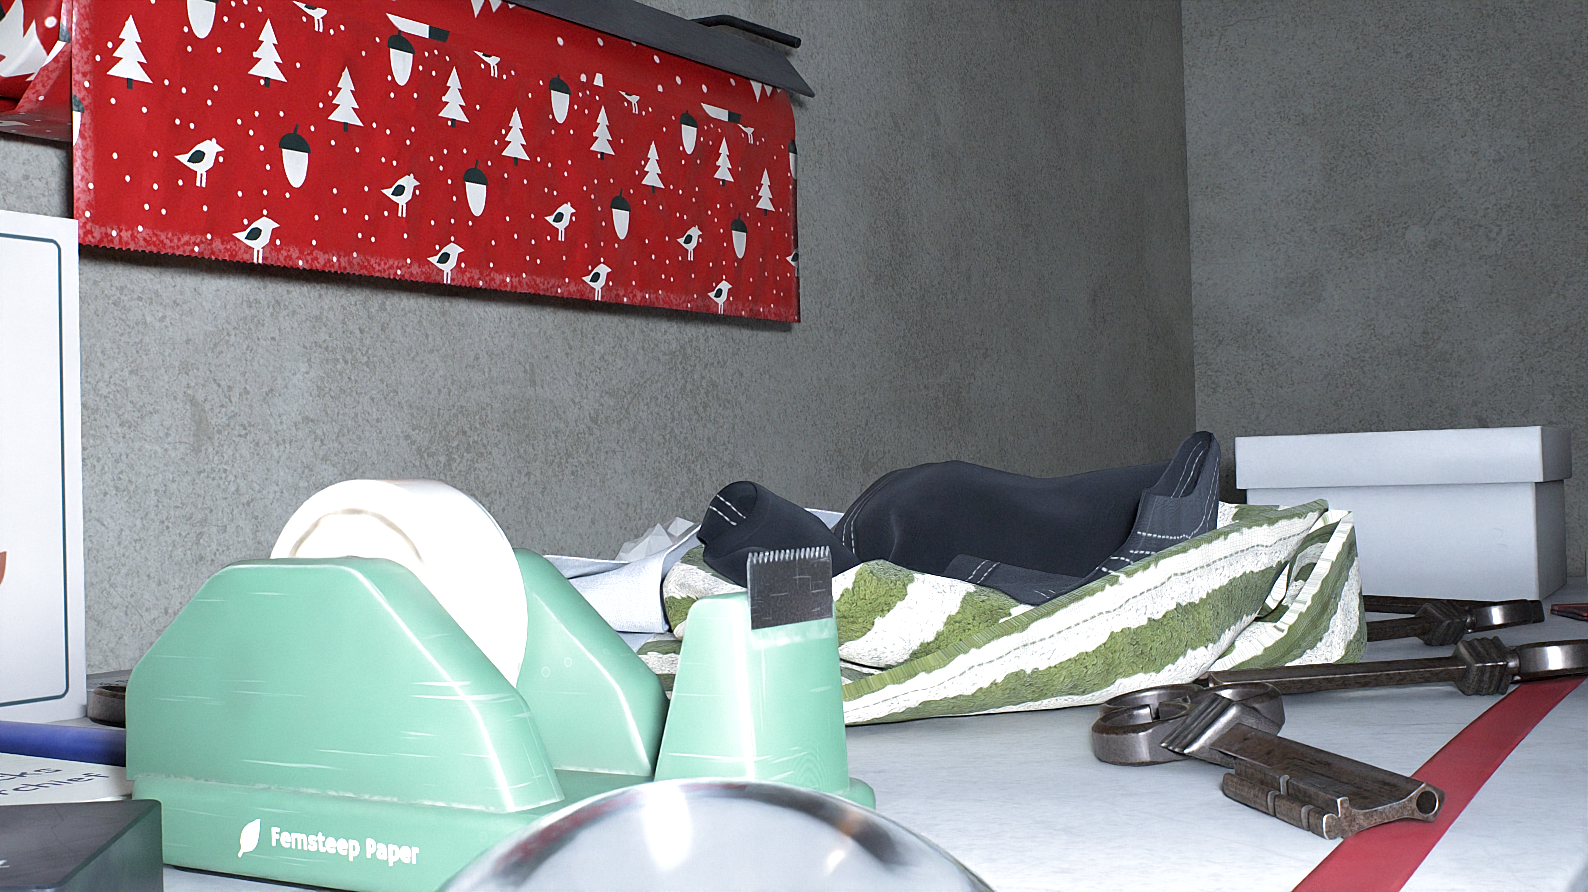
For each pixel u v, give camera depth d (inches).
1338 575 22.22
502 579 12.72
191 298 31.04
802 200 48.63
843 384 50.15
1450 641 26.40
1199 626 20.64
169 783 12.80
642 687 12.80
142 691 13.06
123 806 11.69
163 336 30.51
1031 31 62.13
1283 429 73.20
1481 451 34.25
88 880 9.94
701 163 35.27
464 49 29.52
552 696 12.92
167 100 24.35
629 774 12.55
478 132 29.74
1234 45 74.36
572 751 12.82
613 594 23.90
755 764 10.82
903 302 53.36
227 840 12.40
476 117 29.69
